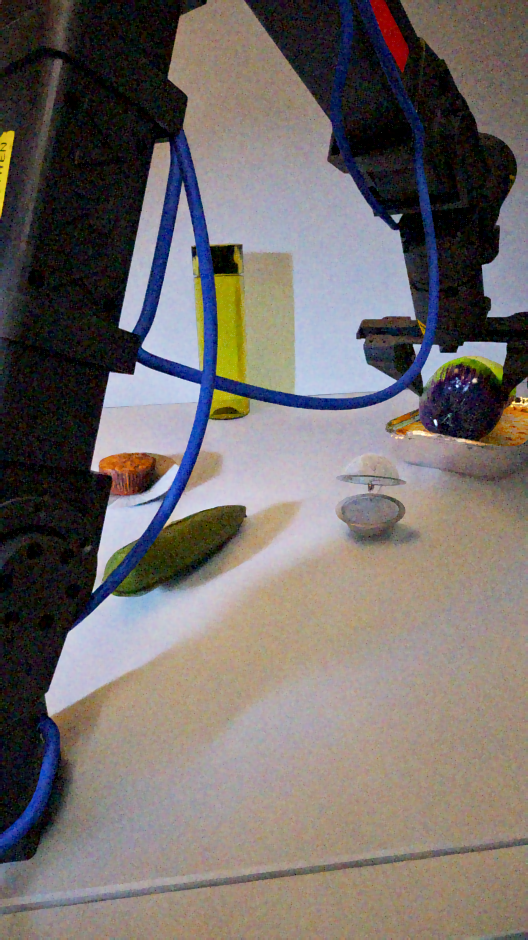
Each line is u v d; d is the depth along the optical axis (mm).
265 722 292
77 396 224
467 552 458
